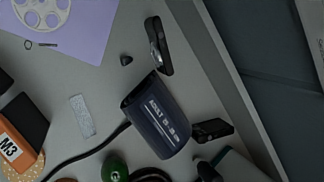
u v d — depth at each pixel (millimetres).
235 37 334
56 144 378
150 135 389
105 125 403
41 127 324
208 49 372
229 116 498
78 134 389
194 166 493
